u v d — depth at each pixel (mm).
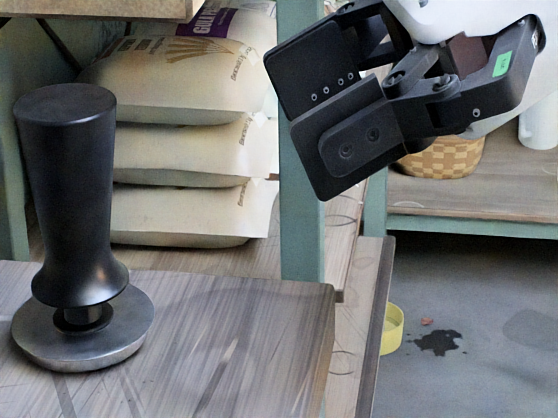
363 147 458
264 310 548
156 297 561
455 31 455
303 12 1042
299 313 545
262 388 494
